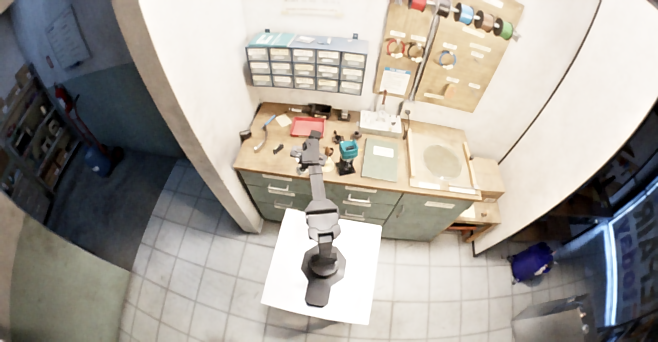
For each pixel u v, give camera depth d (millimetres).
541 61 897
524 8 704
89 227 1686
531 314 1277
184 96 747
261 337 1426
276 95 1482
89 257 1046
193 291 1563
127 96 1558
